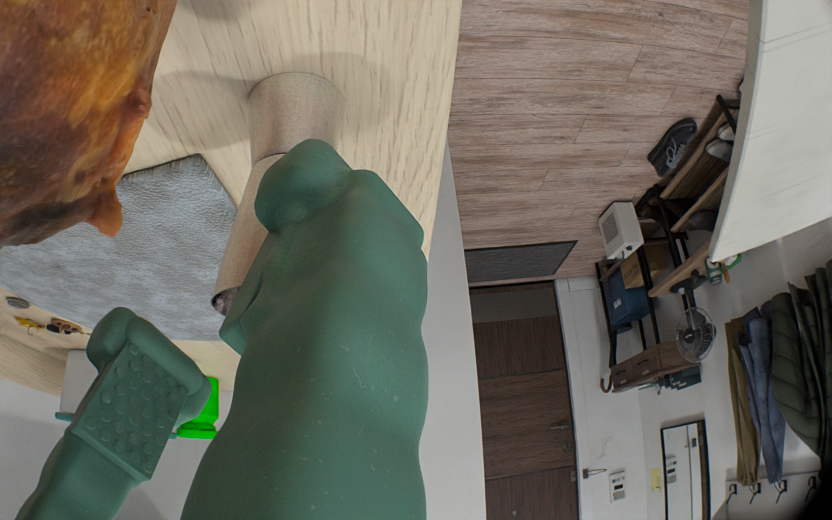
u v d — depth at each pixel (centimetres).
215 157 20.5
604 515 225.5
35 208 7.9
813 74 11.8
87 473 7.8
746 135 16.0
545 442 255.2
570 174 190.7
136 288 34.3
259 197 7.9
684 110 150.1
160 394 10.4
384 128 19.2
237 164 21.1
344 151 20.5
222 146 19.8
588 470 240.9
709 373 184.9
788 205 22.0
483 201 209.3
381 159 21.1
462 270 100.1
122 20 7.1
